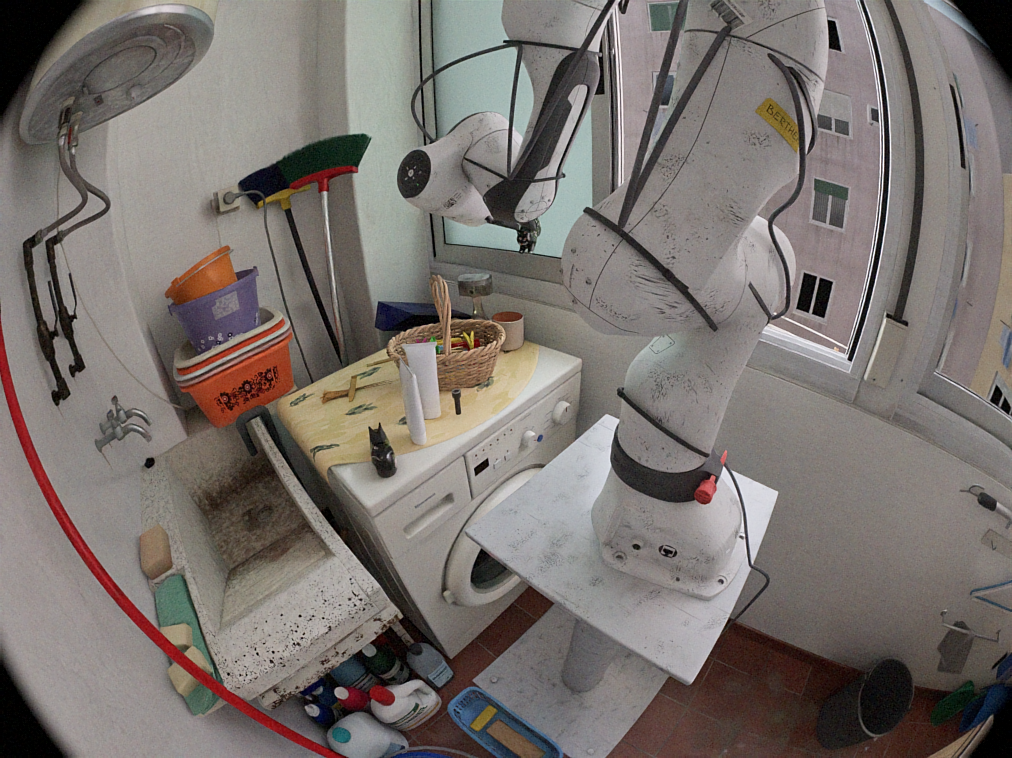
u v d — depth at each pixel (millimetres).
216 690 270
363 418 730
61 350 333
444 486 667
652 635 328
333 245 1161
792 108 139
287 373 942
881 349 446
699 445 334
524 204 426
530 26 241
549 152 364
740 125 162
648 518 375
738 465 781
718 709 750
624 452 383
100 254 438
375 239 1058
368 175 948
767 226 263
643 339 829
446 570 775
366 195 972
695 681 858
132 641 227
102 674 108
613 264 224
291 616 420
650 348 368
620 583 390
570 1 208
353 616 461
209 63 511
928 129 200
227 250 768
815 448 624
